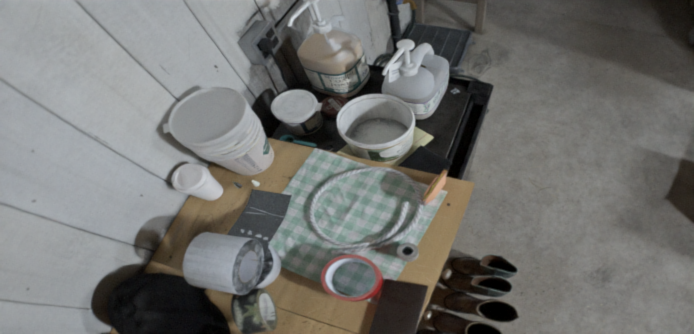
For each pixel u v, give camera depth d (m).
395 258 0.855
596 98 1.968
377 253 0.868
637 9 2.267
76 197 0.689
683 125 1.806
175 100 0.864
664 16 2.207
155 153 0.860
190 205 0.999
